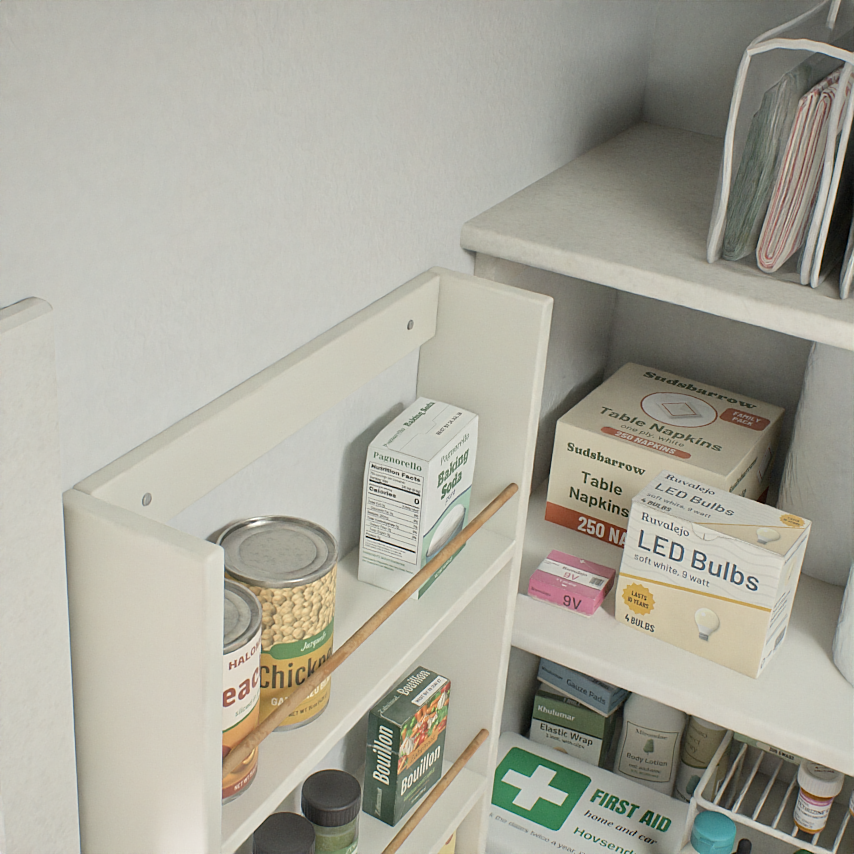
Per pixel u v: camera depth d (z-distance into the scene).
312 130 0.853
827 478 1.273
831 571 1.303
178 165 0.744
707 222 1.134
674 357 1.475
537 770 1.493
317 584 0.842
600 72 1.259
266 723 0.812
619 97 1.322
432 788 1.192
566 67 1.185
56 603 0.729
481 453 1.086
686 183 1.223
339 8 0.842
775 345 1.416
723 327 1.436
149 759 0.767
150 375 0.775
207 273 0.796
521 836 1.405
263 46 0.783
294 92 0.824
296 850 0.975
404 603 1.013
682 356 1.470
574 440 1.319
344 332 0.938
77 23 0.646
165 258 0.757
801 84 0.990
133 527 0.708
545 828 1.418
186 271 0.777
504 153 1.120
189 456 0.807
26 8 0.615
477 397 1.068
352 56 0.871
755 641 1.158
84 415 0.732
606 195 1.176
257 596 0.833
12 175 0.636
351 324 0.950
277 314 0.877
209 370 0.826
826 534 1.292
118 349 0.742
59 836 0.793
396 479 0.983
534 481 1.415
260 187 0.820
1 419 0.651
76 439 0.732
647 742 1.527
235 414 0.839
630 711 1.523
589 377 1.480
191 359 0.806
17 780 0.742
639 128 1.369
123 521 0.712
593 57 1.234
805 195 0.998
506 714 1.554
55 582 0.723
